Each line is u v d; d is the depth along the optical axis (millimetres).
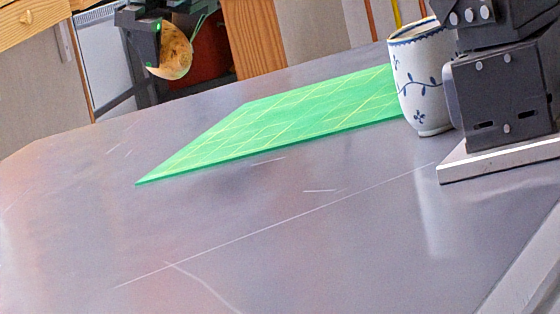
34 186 2209
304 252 1375
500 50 1380
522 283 1159
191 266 1472
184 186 1830
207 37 9438
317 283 1274
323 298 1230
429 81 1586
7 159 2547
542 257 1201
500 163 1385
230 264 1428
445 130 1606
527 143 1376
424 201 1388
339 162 1653
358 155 1651
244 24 5653
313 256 1353
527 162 1373
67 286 1578
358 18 6080
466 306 1093
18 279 1690
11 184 2298
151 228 1686
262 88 2282
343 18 6093
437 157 1519
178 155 2007
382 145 1654
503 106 1389
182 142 2107
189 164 1924
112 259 1617
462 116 1409
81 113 4492
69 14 3919
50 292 1581
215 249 1500
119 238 1697
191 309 1337
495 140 1399
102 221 1814
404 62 1593
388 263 1254
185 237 1590
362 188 1513
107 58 9540
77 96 4486
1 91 4186
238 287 1347
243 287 1342
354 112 1853
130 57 9532
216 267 1436
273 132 1920
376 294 1191
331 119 1864
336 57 2300
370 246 1318
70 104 4451
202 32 9439
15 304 1587
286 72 2339
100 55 9558
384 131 1714
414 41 1582
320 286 1263
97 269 1600
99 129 2488
